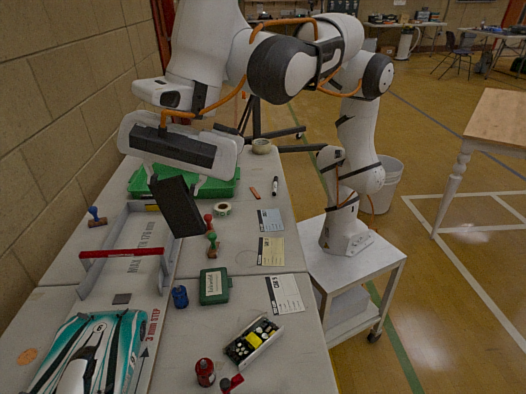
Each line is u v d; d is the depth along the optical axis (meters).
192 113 0.456
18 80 0.986
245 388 0.619
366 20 7.990
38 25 1.095
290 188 2.673
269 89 0.468
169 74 0.460
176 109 0.456
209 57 0.446
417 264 1.912
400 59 7.487
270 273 0.878
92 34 1.492
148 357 0.655
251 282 0.845
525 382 1.331
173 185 0.555
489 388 1.312
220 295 0.783
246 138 3.221
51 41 1.166
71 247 0.972
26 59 1.033
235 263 0.906
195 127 3.924
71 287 0.839
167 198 0.573
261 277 0.860
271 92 0.472
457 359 1.417
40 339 0.713
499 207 2.402
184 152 0.451
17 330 0.733
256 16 7.771
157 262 0.888
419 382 1.335
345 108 0.895
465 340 1.494
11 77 0.957
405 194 2.572
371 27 8.086
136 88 0.442
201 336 0.714
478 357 1.424
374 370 1.381
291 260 0.913
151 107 2.393
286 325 0.735
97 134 1.498
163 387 0.622
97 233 1.028
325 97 4.971
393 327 1.555
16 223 0.950
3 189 0.906
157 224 1.034
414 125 3.888
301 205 2.458
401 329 1.546
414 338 1.505
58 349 0.618
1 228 0.892
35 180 1.048
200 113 0.465
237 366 0.652
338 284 1.058
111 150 1.645
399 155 3.184
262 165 1.419
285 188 1.249
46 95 1.122
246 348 0.684
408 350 1.456
